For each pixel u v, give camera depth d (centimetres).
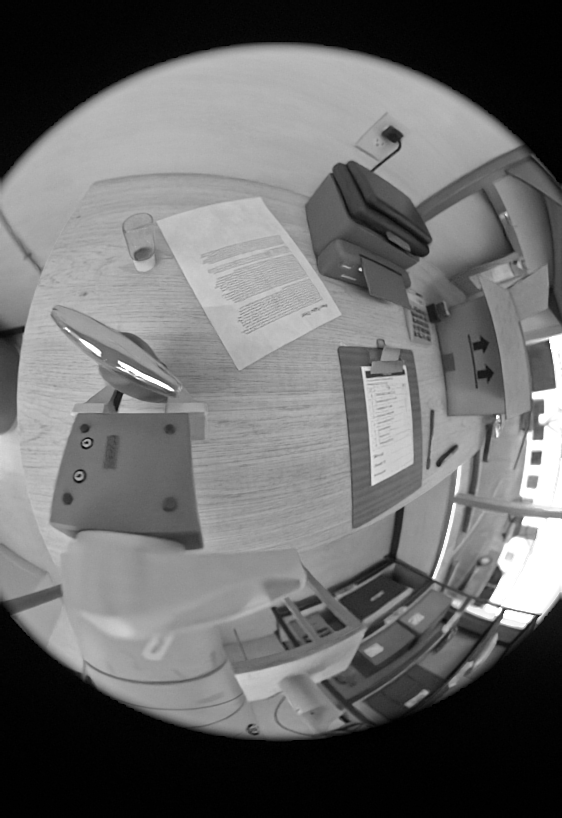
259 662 20.9
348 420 33.4
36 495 14.1
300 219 34.9
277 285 31.0
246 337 28.5
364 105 10.1
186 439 11.0
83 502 6.2
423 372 44.4
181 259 25.6
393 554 146.4
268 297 30.2
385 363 36.8
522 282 22.6
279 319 30.6
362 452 34.2
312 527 29.8
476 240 38.2
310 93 9.4
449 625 44.3
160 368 8.2
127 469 8.5
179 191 25.6
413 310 43.0
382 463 35.8
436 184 24.8
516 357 25.3
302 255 33.7
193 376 25.6
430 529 118.3
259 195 31.9
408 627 62.8
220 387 26.7
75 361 19.3
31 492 13.7
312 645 26.5
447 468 47.8
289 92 9.4
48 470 16.0
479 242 38.4
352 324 36.2
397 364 38.5
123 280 22.3
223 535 24.7
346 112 12.9
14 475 51.7
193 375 25.6
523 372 25.2
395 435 37.7
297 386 30.9
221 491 25.5
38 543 49.5
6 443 51.7
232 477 26.2
